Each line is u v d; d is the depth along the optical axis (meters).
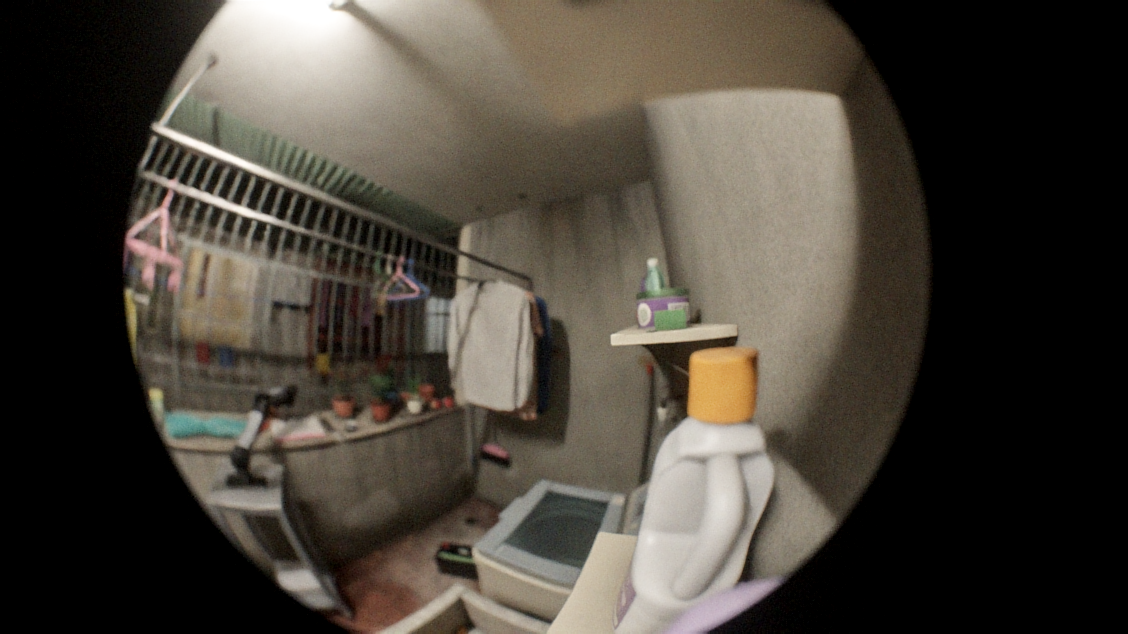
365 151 1.034
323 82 0.540
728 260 0.306
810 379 0.090
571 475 1.198
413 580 0.439
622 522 0.502
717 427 0.098
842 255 0.064
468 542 0.885
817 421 0.065
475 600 0.192
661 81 0.073
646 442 0.990
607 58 0.067
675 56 0.059
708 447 0.093
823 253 0.086
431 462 1.279
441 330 4.913
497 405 1.008
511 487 1.357
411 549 0.698
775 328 0.163
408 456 1.140
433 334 4.693
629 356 1.247
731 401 0.096
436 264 4.869
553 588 0.246
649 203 1.367
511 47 0.065
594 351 1.354
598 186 1.500
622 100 0.088
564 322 1.488
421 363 4.144
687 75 0.066
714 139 0.255
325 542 0.379
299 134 0.753
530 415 1.040
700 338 0.298
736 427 0.090
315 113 0.675
